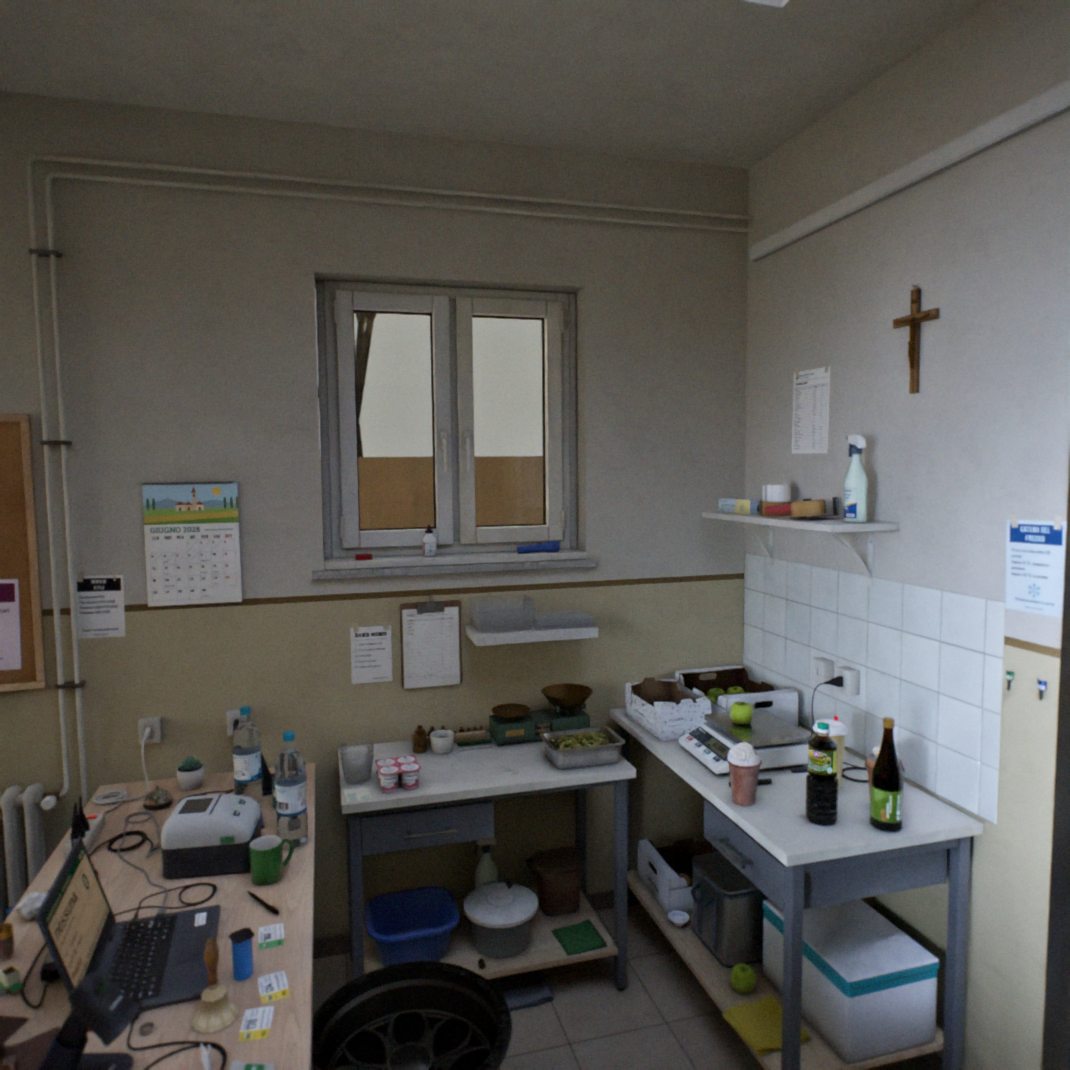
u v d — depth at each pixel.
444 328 2.858
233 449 2.627
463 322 2.875
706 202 3.019
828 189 2.589
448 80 2.337
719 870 2.547
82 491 2.515
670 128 2.683
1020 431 1.909
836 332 2.572
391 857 2.880
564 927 2.722
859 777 2.336
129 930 1.720
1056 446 1.817
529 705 2.980
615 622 3.050
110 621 2.565
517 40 2.123
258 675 2.705
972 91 2.015
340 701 2.787
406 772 2.390
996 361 1.970
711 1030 2.444
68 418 2.488
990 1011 2.051
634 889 2.909
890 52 2.205
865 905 2.366
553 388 2.986
